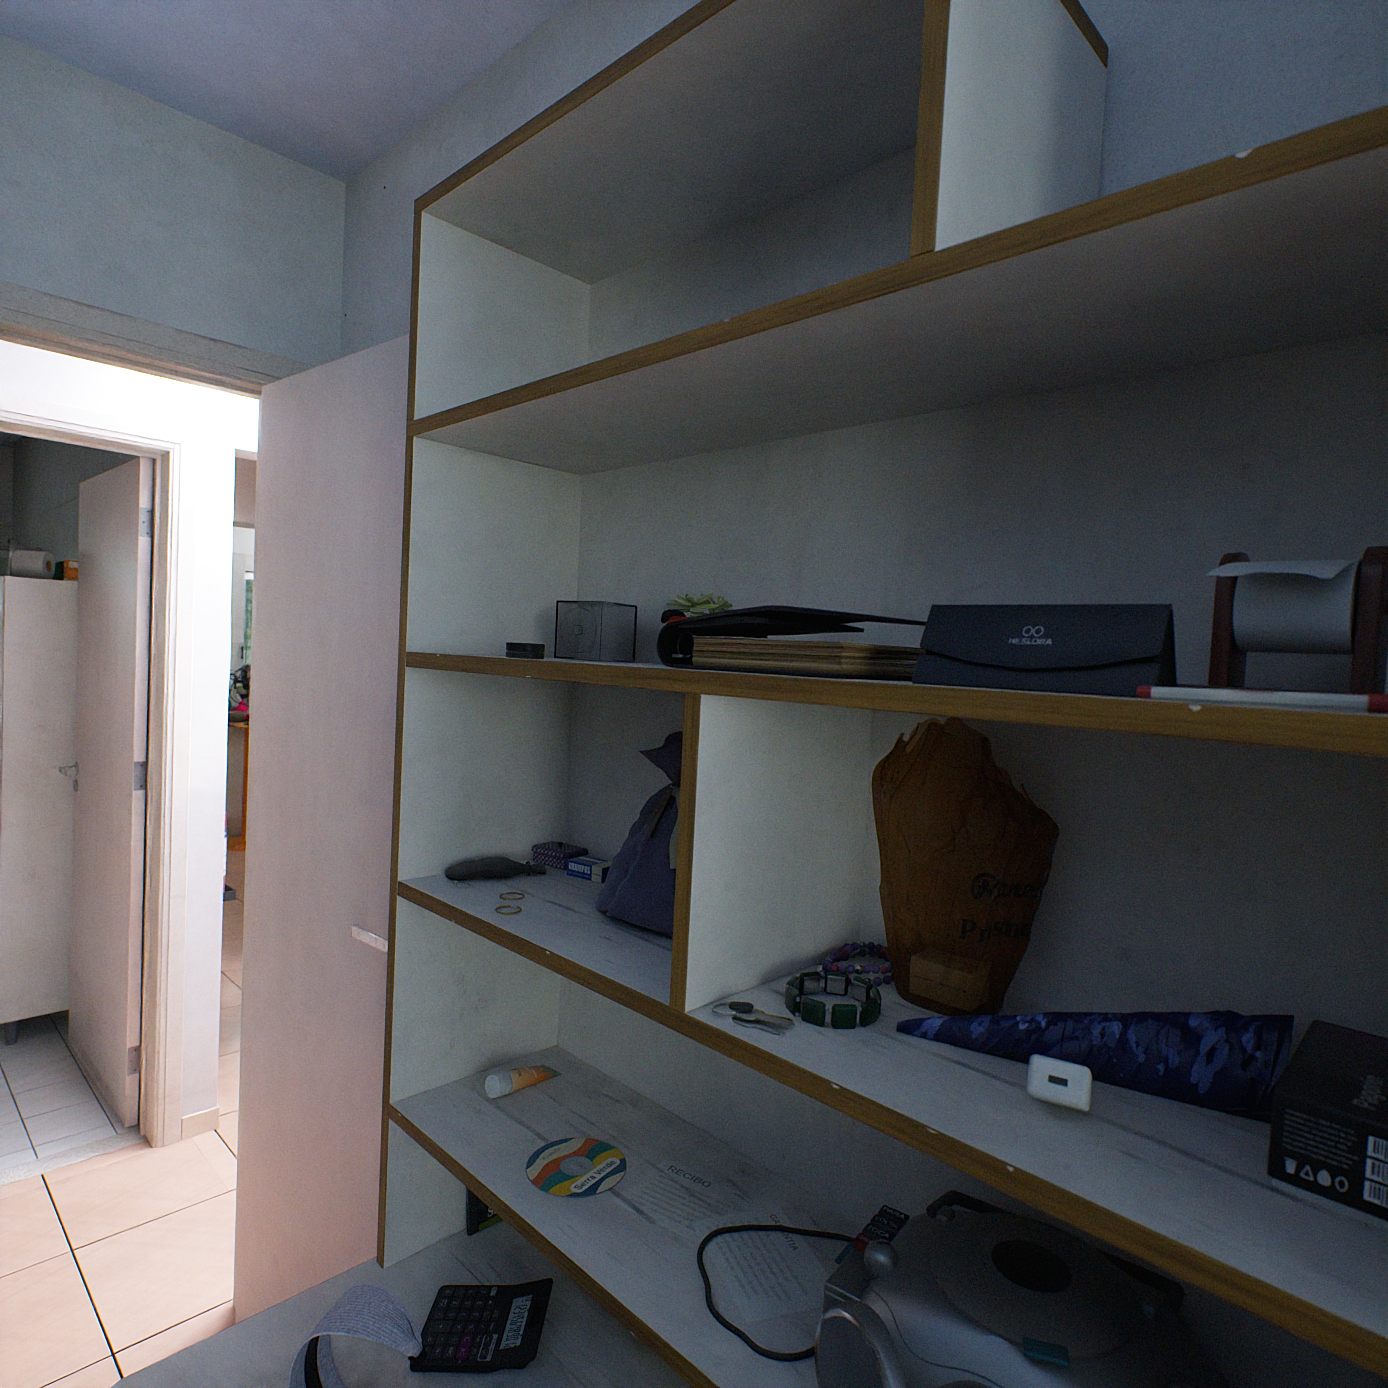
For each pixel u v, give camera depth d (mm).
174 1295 2035
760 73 806
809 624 778
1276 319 624
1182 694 508
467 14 1384
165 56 1522
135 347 1648
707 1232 916
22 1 1405
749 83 821
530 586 1248
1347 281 560
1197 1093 633
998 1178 554
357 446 1561
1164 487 737
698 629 832
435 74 1534
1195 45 730
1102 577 772
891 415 910
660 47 781
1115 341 680
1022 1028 696
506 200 1058
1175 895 729
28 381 2277
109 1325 1938
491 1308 1075
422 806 1149
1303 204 474
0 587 3072
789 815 845
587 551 1291
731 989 799
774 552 1038
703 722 748
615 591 1245
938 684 625
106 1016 2854
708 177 985
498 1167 1014
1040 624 593
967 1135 580
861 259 953
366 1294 929
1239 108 707
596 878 1170
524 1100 1167
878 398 855
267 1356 1005
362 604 1551
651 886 961
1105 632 562
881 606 933
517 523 1225
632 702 1218
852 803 922
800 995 759
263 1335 1035
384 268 1781
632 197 1036
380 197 1796
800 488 1011
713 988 781
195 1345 1015
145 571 2633
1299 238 510
